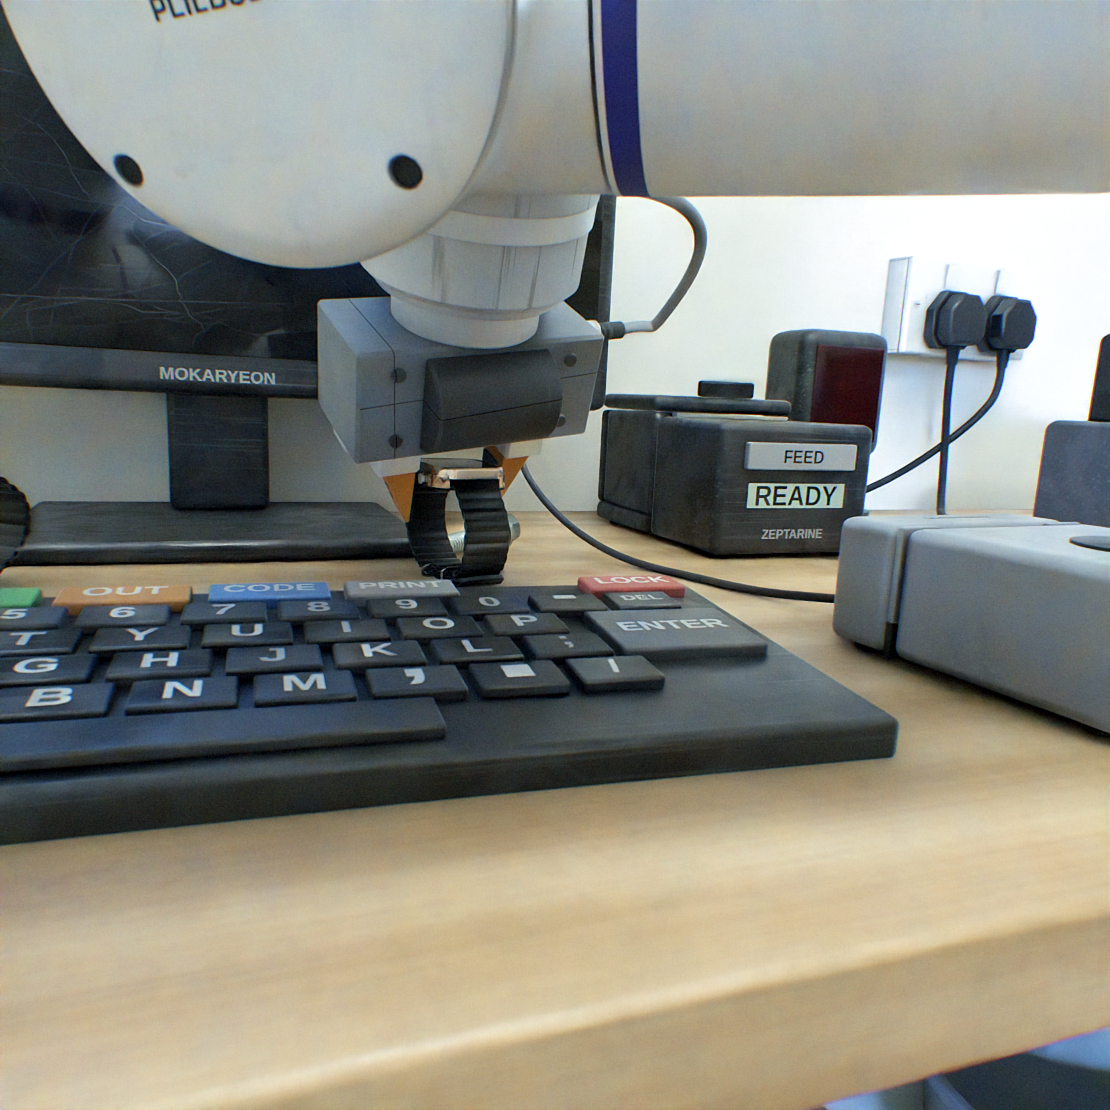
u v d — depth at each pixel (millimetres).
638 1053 143
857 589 347
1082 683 267
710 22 171
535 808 206
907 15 165
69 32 164
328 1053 128
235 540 472
